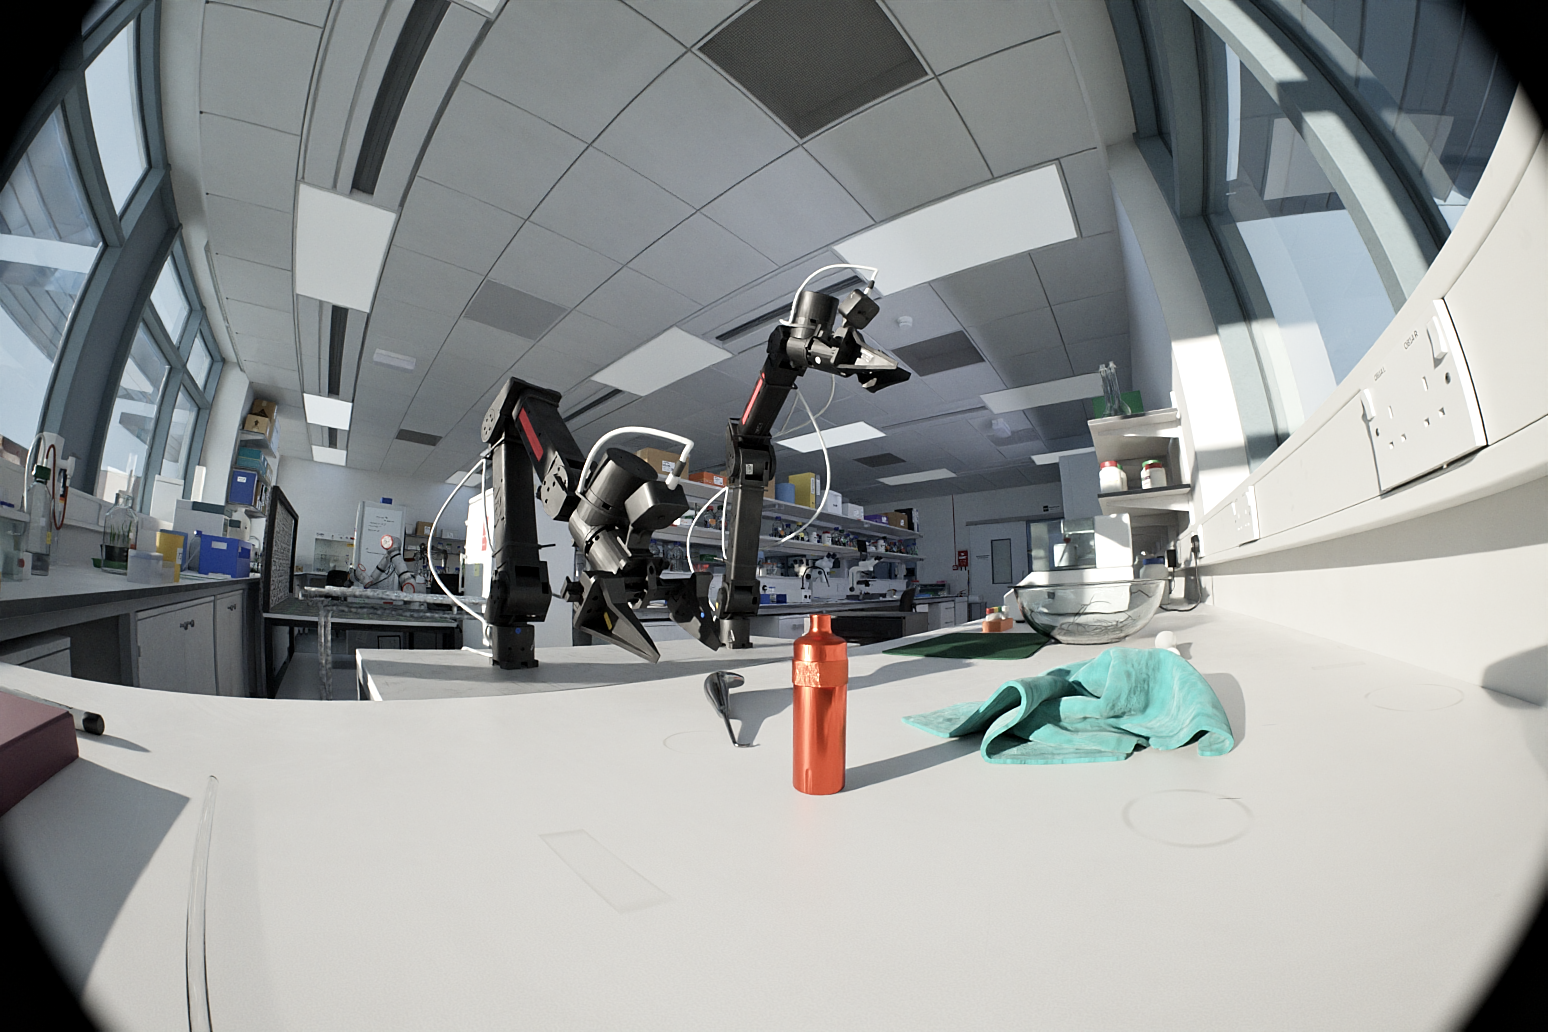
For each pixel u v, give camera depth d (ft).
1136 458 6.609
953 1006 0.234
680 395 13.667
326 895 0.245
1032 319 8.994
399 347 9.332
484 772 0.663
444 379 11.417
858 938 0.339
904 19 3.216
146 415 4.453
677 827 0.570
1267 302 2.881
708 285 8.392
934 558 28.271
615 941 0.319
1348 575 1.026
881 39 3.837
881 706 1.284
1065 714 0.811
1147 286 4.897
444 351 9.907
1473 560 0.332
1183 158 3.148
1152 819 0.453
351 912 0.241
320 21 1.784
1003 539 25.462
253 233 4.289
